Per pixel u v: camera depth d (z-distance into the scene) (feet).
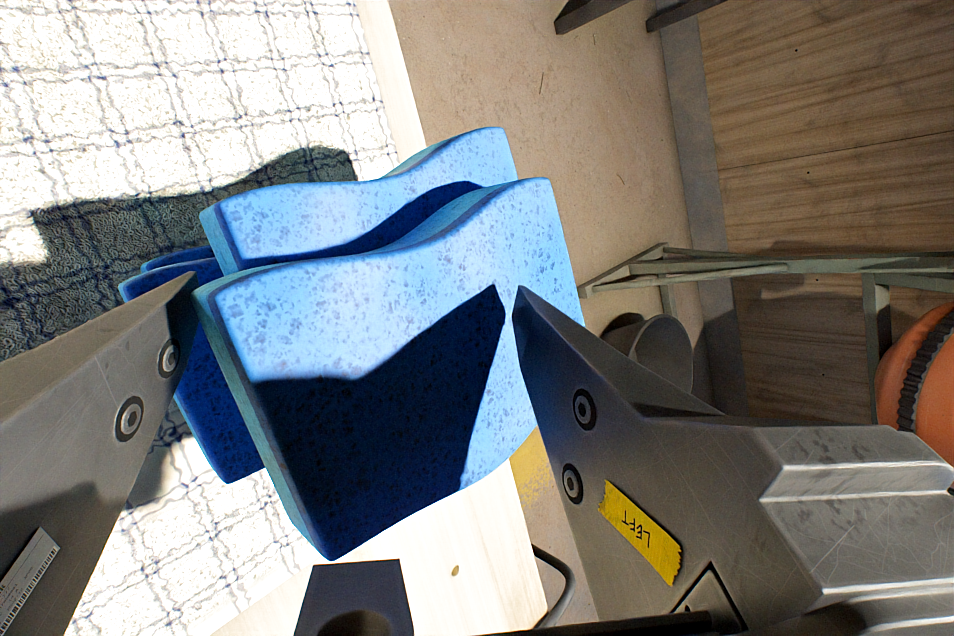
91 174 0.532
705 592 0.223
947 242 5.048
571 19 4.924
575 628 0.207
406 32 3.966
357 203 0.448
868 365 4.595
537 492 5.083
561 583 5.374
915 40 4.731
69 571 0.261
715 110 6.230
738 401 7.353
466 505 0.903
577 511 0.335
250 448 0.477
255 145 0.639
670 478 0.247
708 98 6.242
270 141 0.651
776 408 6.960
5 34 0.488
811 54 5.333
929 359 3.616
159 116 0.571
